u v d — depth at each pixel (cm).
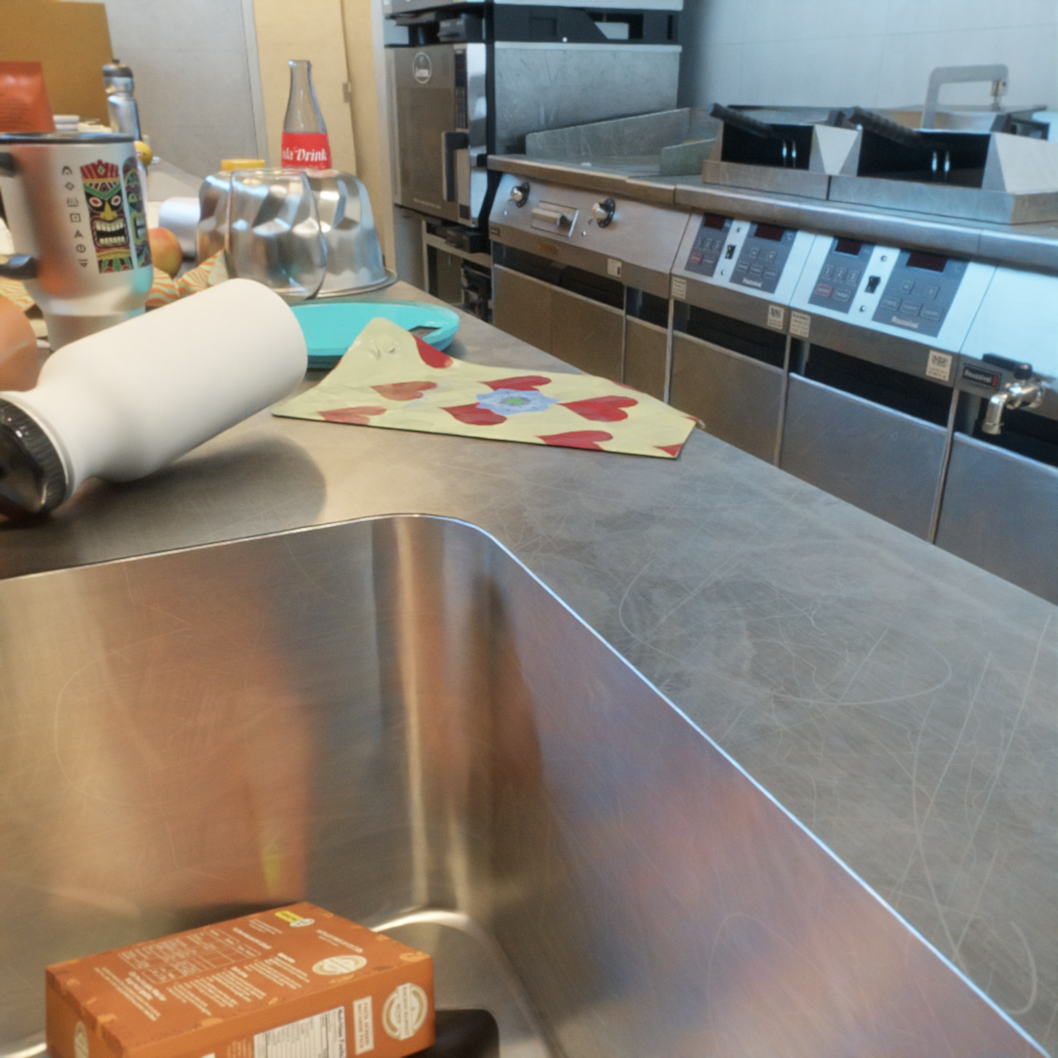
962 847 27.7
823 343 180.3
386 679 52.4
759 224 197.3
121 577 44.6
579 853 43.6
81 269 67.4
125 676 46.3
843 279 176.3
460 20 293.9
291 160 114.1
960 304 155.1
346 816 54.5
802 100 293.7
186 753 49.0
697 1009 36.2
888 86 264.7
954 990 24.2
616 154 309.2
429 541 49.5
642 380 240.2
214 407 53.0
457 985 54.2
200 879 52.0
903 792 29.8
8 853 47.0
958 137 166.4
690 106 342.0
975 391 152.4
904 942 25.5
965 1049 24.3
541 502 50.3
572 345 270.3
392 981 43.8
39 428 45.5
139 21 431.7
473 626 50.1
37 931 49.0
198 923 52.9
